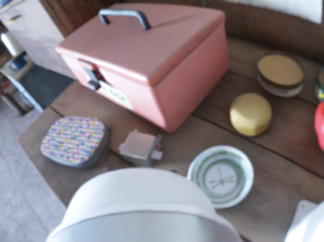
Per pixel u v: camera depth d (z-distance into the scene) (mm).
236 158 293
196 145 351
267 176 266
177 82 324
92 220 55
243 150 308
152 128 410
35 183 1709
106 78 405
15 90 2816
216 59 366
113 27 428
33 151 516
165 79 305
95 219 55
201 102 398
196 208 57
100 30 446
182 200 82
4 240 1473
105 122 471
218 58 369
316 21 249
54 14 530
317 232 134
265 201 248
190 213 55
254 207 251
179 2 514
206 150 313
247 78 383
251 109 300
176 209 55
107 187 93
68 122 473
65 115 546
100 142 402
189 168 333
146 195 83
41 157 490
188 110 378
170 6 397
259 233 226
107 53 364
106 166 401
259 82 359
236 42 458
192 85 353
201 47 324
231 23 451
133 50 337
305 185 226
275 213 230
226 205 252
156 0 564
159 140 370
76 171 422
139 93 342
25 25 715
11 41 1208
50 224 1413
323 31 254
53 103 606
